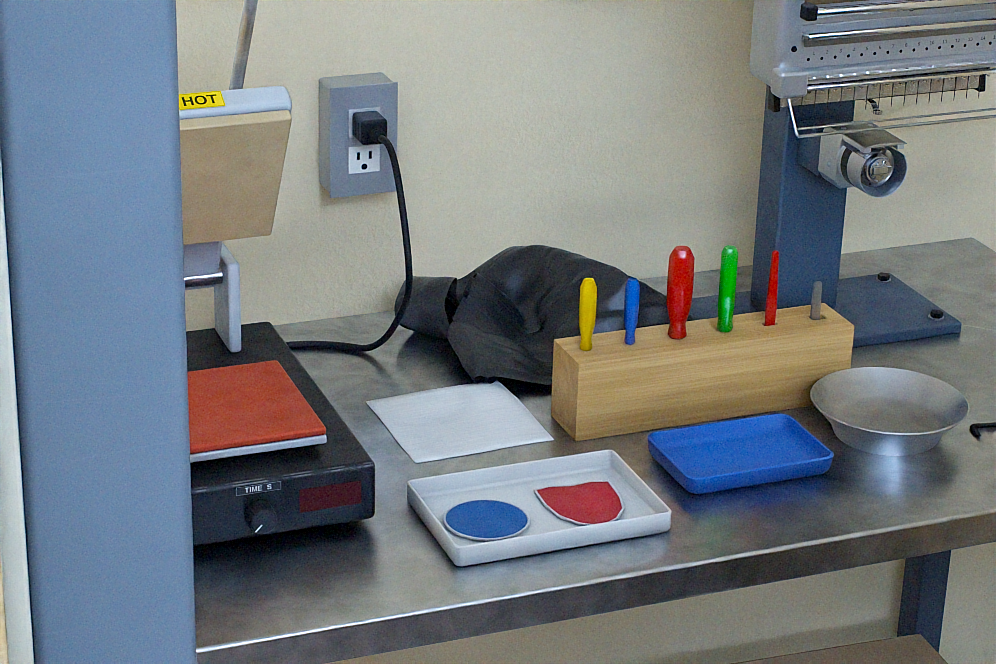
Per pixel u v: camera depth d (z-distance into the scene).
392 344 2.301
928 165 2.595
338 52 2.274
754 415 2.167
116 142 0.614
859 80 2.144
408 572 1.871
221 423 1.921
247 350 2.121
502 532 1.927
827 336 2.165
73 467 0.647
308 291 2.365
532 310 2.365
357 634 1.800
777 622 2.776
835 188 2.325
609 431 2.114
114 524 0.659
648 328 2.153
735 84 2.459
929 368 2.280
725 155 2.489
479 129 2.366
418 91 2.323
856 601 2.810
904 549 1.978
